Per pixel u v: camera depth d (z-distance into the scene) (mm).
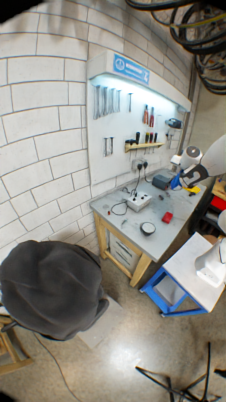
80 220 901
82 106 463
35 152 435
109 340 709
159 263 1389
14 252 228
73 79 341
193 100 1185
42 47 148
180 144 1561
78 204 808
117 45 303
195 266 578
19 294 184
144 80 426
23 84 222
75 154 600
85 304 249
